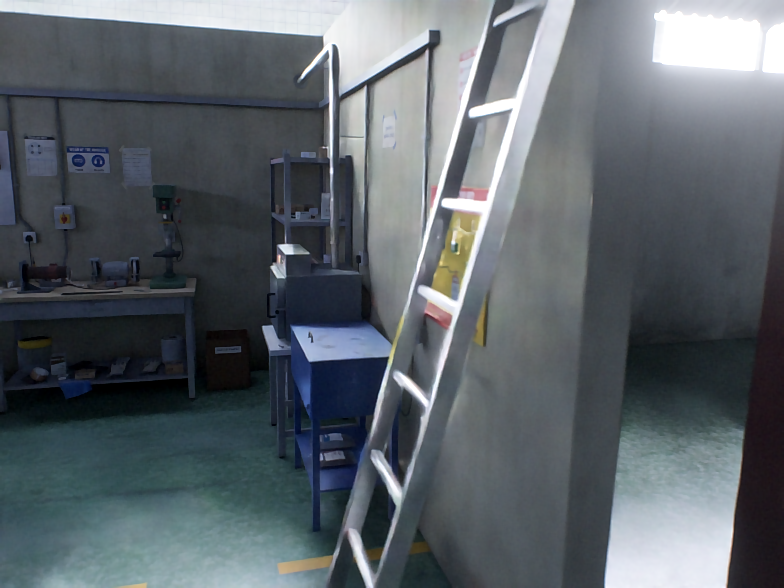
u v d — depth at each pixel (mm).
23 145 4694
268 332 4041
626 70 1535
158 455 3817
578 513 1744
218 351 4927
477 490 2339
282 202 5293
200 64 4924
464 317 1602
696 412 4681
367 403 2967
